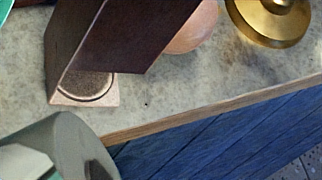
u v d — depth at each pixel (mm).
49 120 85
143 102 592
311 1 707
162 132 704
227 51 644
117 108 582
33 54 575
